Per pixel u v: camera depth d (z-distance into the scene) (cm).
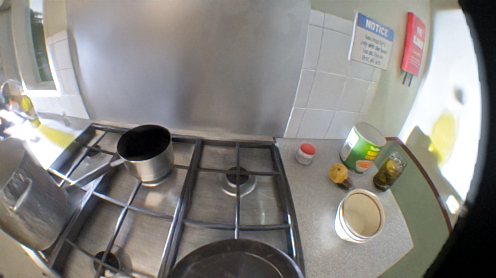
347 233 20.2
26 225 11.1
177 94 58.5
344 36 38.9
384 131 54.5
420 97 36.2
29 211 13.6
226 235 32.3
